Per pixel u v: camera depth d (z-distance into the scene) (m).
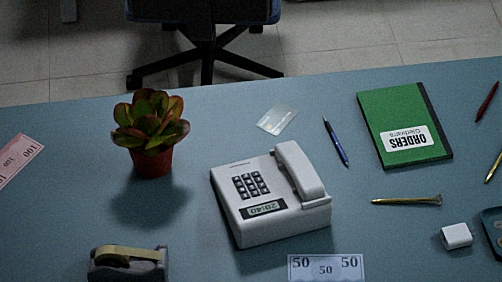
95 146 2.155
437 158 2.127
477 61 2.318
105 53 3.607
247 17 2.994
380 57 3.593
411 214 2.040
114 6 3.766
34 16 3.734
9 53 3.609
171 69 3.555
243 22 3.079
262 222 1.942
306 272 1.951
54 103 2.235
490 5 3.773
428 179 2.097
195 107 2.226
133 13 2.995
